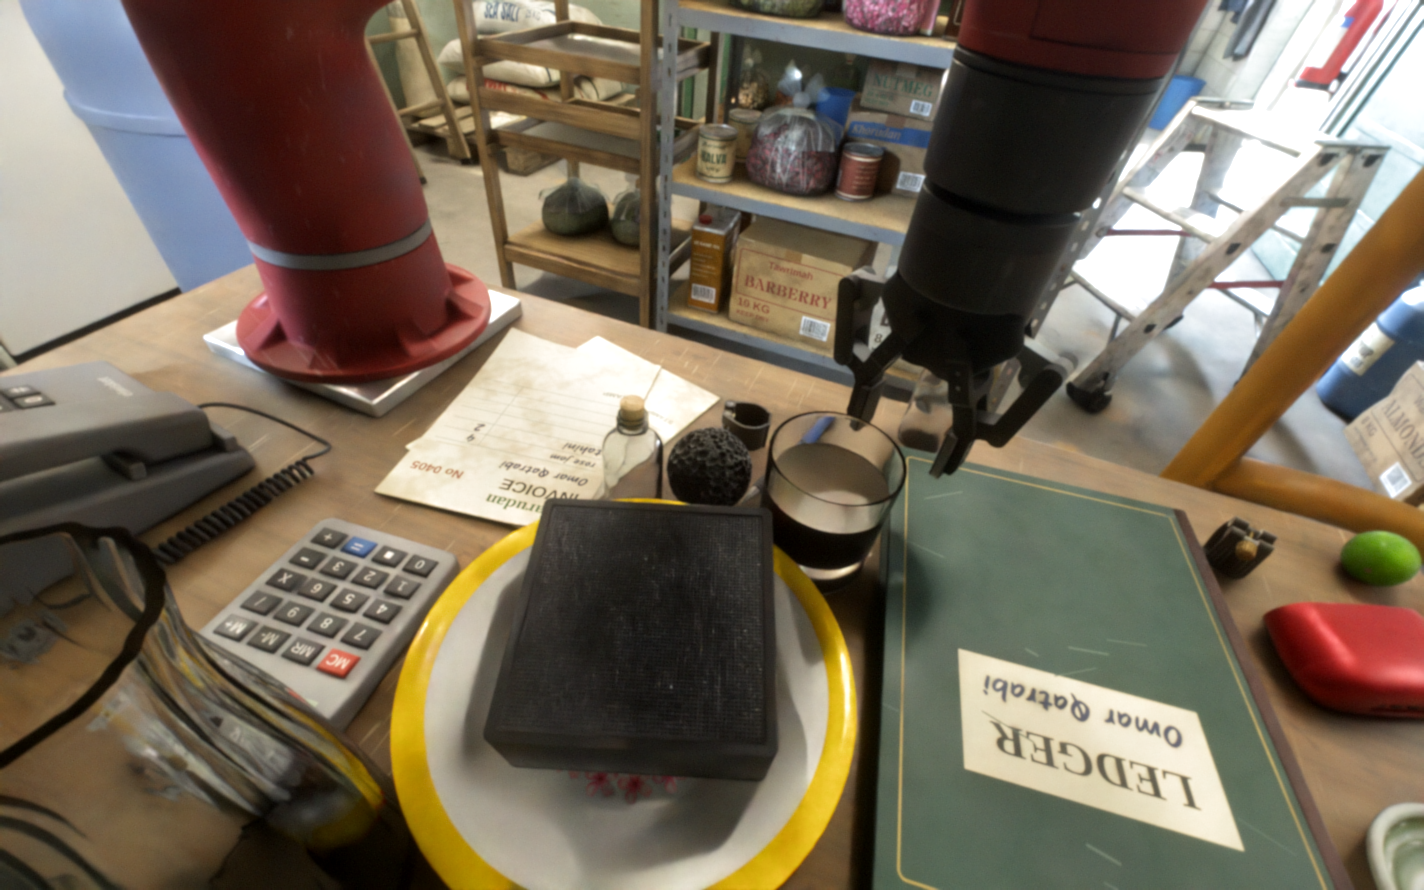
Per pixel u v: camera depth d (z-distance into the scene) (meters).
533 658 0.261
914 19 1.223
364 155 0.421
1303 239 1.618
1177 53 0.226
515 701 0.250
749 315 1.816
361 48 0.390
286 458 0.439
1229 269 2.758
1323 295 0.888
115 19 0.887
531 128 1.865
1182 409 1.899
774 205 1.531
